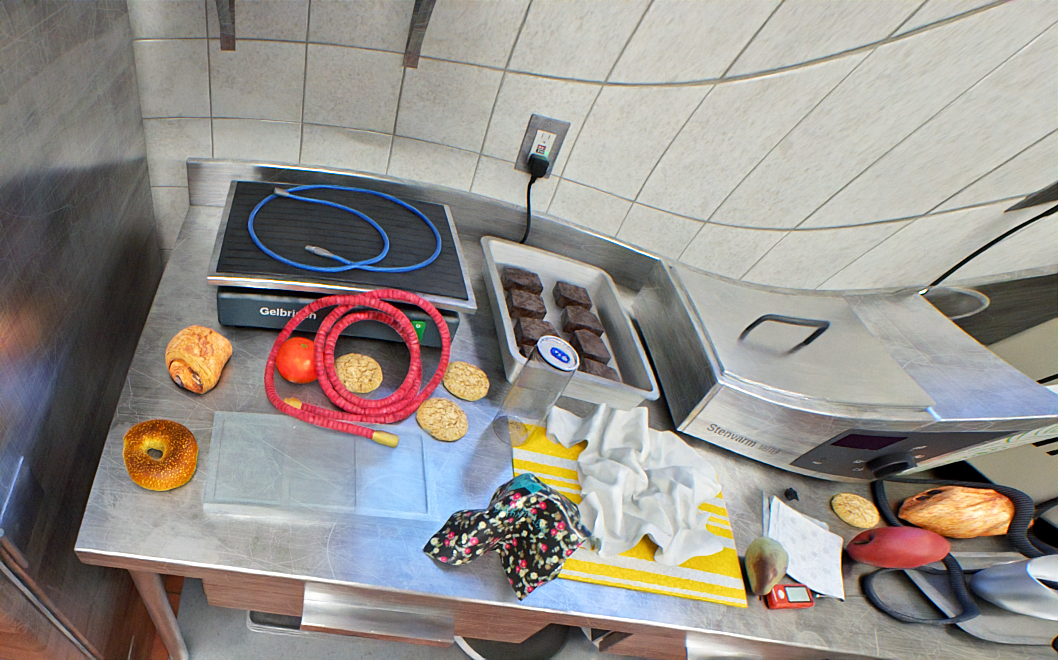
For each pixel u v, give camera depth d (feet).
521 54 1.846
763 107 1.916
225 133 2.565
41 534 2.260
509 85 1.968
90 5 1.510
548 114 2.043
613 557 2.084
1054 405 1.862
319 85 2.194
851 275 2.436
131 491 2.209
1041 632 1.942
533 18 1.748
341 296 2.157
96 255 2.292
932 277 2.456
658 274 2.345
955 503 2.085
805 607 1.962
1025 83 1.963
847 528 2.174
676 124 1.967
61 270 1.984
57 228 1.853
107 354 2.706
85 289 2.261
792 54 1.817
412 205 2.450
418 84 2.077
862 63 1.857
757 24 1.758
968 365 1.983
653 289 2.419
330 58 2.032
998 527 2.085
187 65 2.150
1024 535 2.026
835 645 1.915
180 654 3.876
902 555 1.922
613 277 2.809
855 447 2.013
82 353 2.380
